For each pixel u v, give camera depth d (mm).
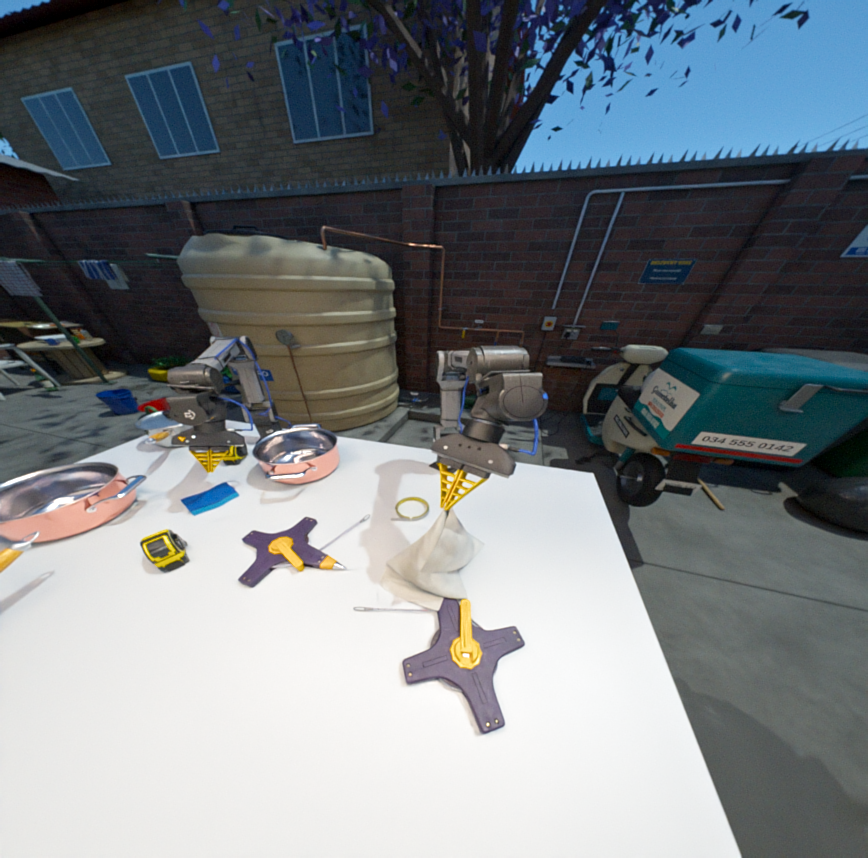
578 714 361
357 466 846
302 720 351
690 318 2253
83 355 3364
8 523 519
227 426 1067
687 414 1022
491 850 272
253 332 1745
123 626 443
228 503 695
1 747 327
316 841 275
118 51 4149
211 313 1733
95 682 381
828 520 1609
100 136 4943
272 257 1492
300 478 735
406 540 603
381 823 285
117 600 479
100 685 378
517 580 525
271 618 458
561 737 342
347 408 2230
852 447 1962
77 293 3764
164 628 442
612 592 507
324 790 303
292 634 437
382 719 353
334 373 2003
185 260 1583
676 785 310
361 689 379
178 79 4151
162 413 895
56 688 375
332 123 4004
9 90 4866
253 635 435
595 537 619
